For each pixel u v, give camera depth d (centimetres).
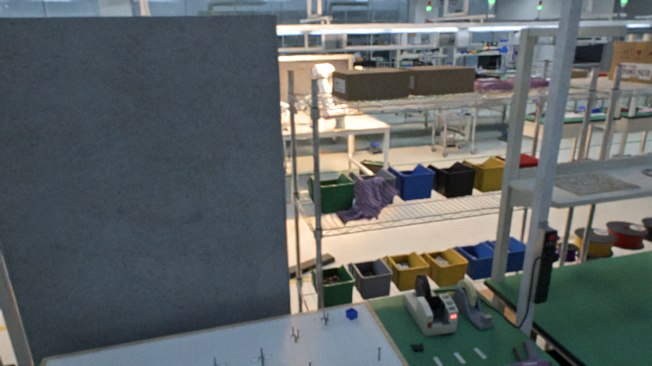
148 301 155.5
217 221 153.2
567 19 124.5
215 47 135.7
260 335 150.2
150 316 157.5
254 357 140.0
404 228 415.9
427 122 826.0
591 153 652.9
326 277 212.2
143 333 158.8
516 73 159.1
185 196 147.5
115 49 128.7
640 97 769.9
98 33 126.3
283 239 162.0
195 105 139.4
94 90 130.5
